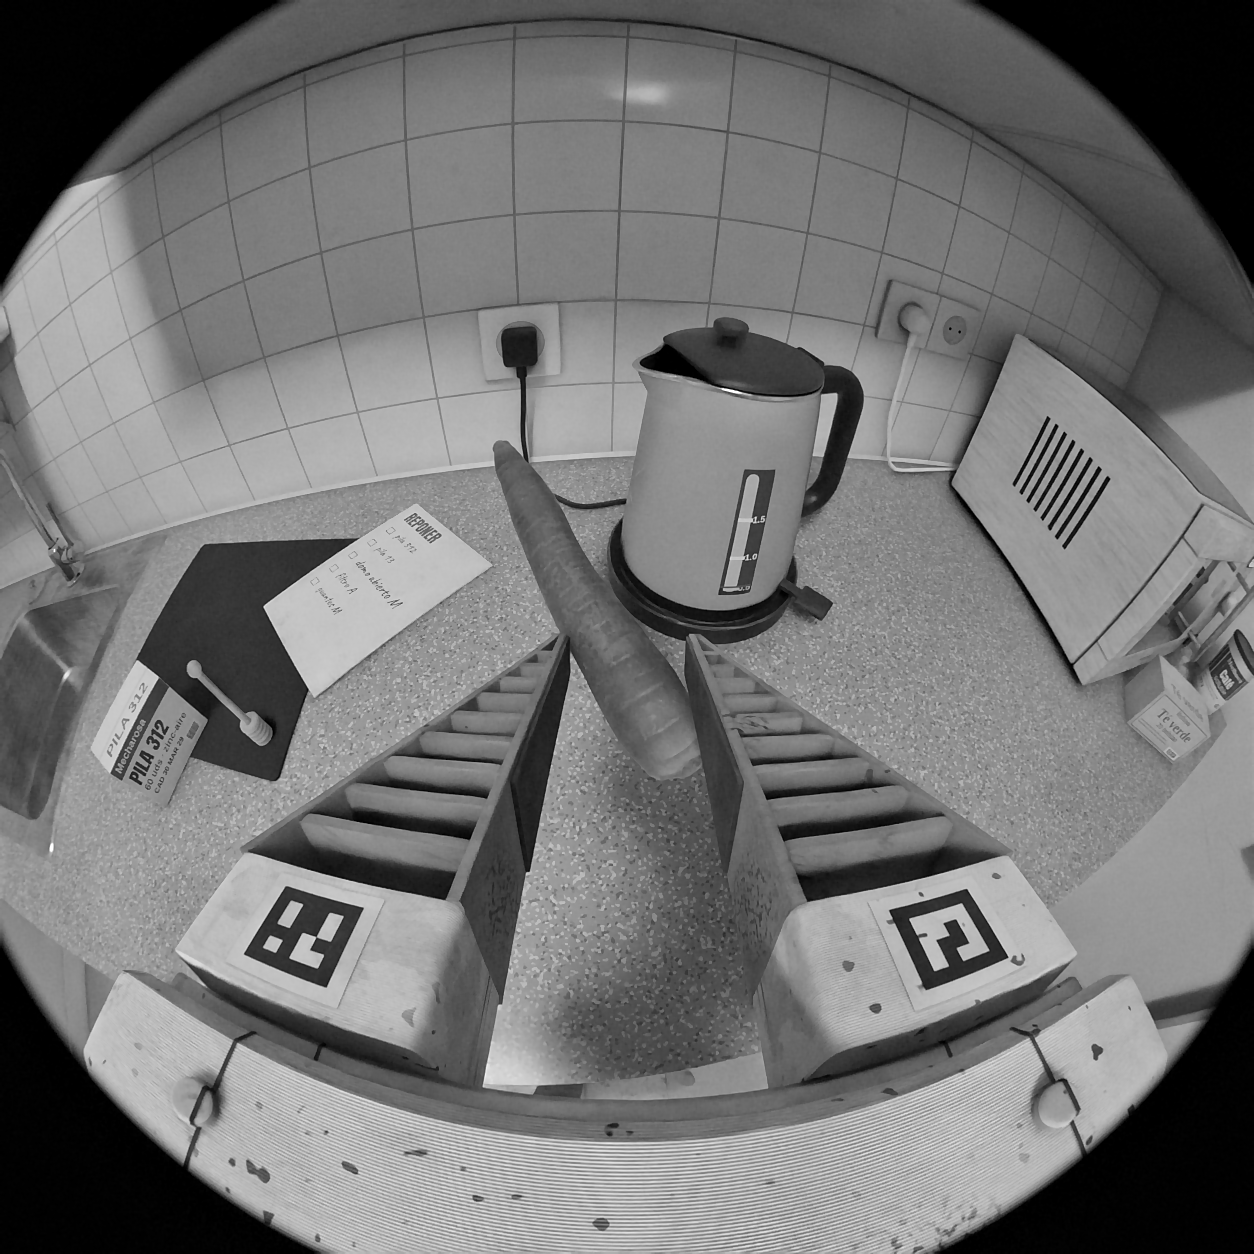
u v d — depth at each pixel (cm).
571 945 25.8
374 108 21.0
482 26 16.4
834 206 34.7
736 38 19.4
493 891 6.6
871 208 34.4
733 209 35.5
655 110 26.5
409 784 8.5
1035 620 44.9
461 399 49.1
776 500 32.4
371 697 36.2
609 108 26.1
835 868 6.5
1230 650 29.8
